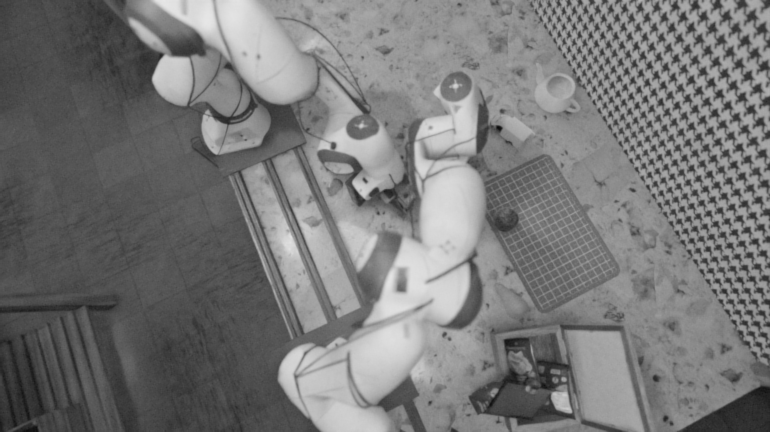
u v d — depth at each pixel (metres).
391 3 1.363
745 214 0.943
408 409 1.043
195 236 2.004
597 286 1.141
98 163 2.094
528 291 1.139
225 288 1.944
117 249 1.990
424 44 1.326
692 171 1.031
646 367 1.093
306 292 1.142
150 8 0.542
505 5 1.360
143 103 2.172
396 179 0.883
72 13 2.305
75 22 2.291
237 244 1.994
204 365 1.864
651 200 1.201
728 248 1.027
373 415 0.696
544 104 1.224
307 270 1.126
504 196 1.203
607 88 1.187
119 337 1.894
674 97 0.988
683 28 0.893
